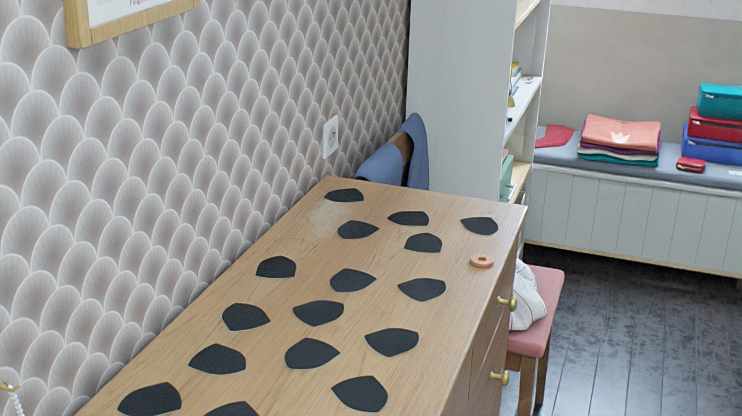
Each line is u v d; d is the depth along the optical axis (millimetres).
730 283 3433
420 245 1676
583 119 3762
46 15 1027
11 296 1045
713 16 3439
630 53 3596
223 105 1496
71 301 1163
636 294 3329
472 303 1483
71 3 1047
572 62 3685
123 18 1140
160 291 1387
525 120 3299
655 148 3238
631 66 3615
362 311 1448
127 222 1264
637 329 3097
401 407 1214
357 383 1258
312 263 1599
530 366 2175
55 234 1108
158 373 1270
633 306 3245
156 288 1374
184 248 1442
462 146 2580
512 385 2765
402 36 2495
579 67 3684
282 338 1365
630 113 3688
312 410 1202
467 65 2482
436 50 2494
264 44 1616
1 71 970
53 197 1092
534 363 2168
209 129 1461
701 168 3234
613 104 3697
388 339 1368
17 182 1024
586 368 2864
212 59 1433
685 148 3370
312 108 1902
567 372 2840
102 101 1160
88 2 1071
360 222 1763
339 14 1973
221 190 1539
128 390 1231
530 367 2176
